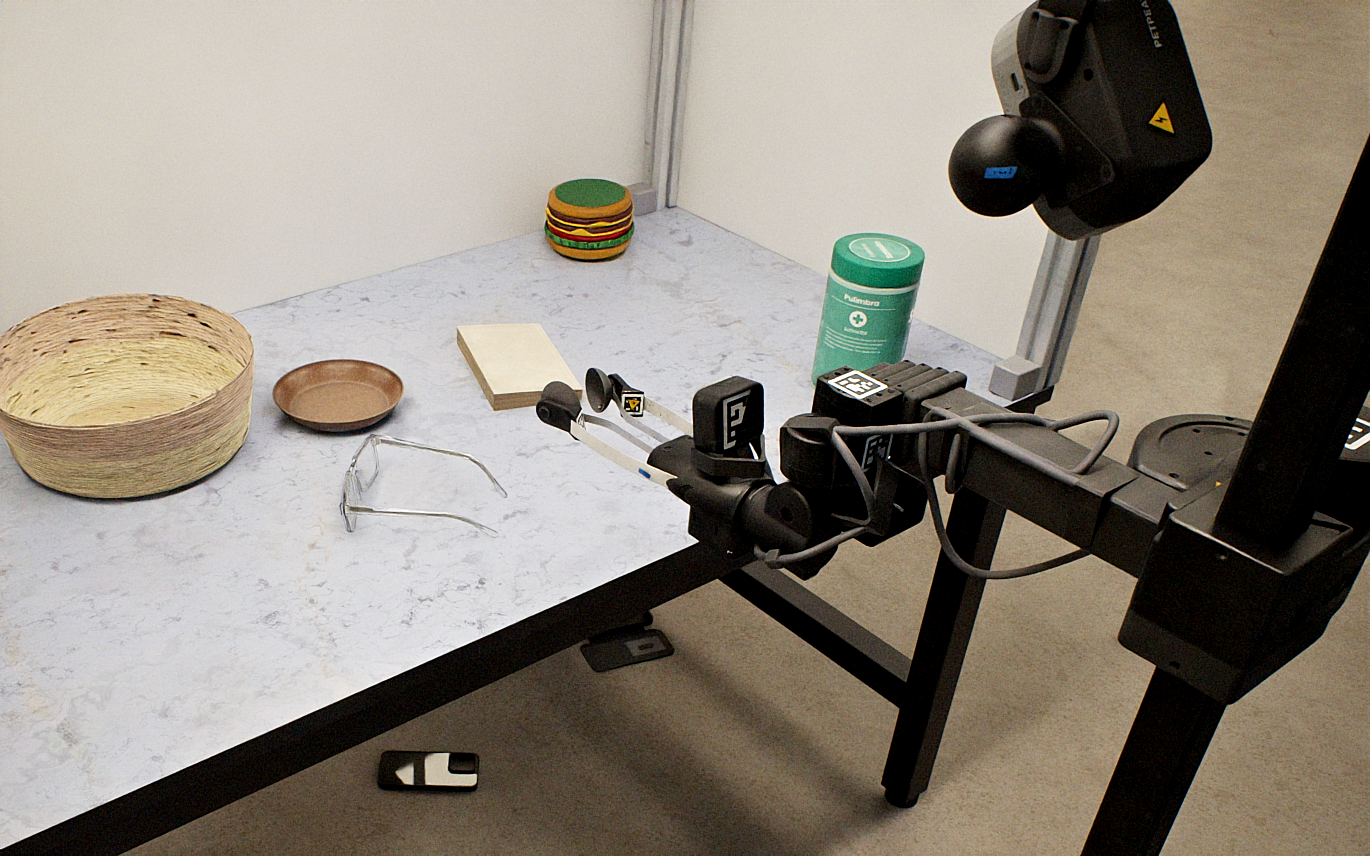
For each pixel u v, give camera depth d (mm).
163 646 1185
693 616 2386
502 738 2126
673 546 1321
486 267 1847
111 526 1332
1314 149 4447
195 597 1242
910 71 1617
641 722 2162
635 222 1986
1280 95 4918
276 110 1614
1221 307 3454
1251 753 2128
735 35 1823
